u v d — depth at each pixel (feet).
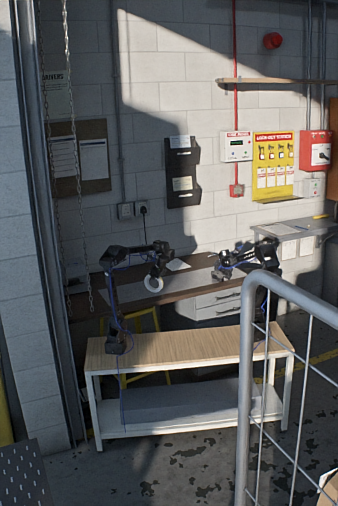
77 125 9.021
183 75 9.703
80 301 8.690
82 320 8.050
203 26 9.546
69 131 8.990
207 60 9.827
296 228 11.295
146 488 7.129
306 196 11.967
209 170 10.666
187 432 8.448
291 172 11.519
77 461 7.754
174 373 10.422
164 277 9.713
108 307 8.396
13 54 5.804
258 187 11.215
